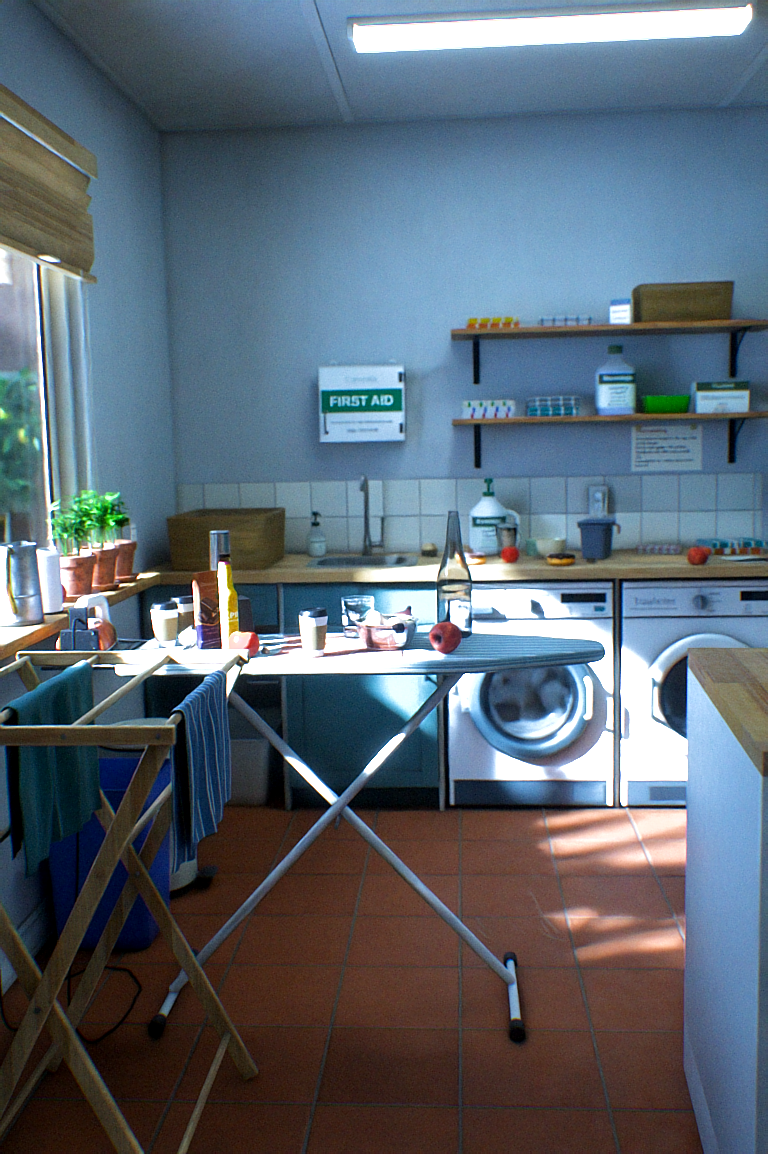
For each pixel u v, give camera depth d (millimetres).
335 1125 2252
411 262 4480
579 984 2803
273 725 4648
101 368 3714
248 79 3873
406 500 4587
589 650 2546
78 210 3361
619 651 4086
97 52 3573
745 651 2260
